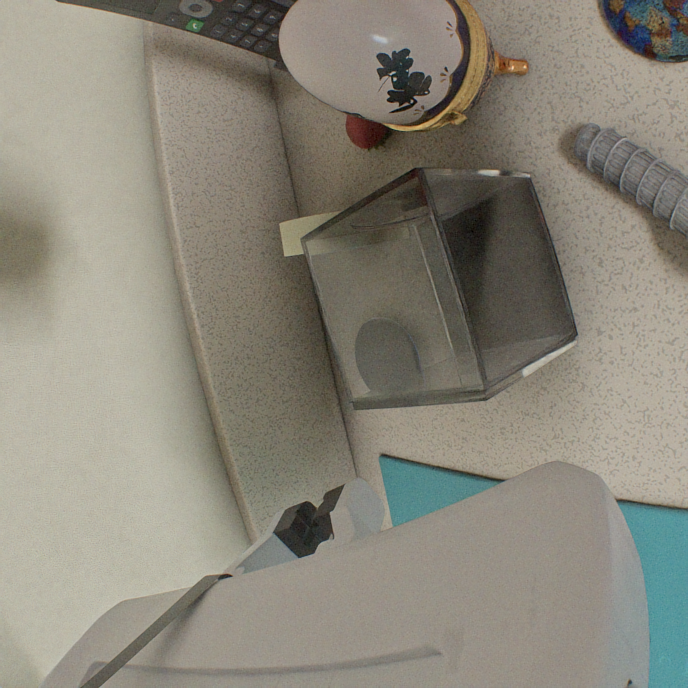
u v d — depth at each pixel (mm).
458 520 89
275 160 322
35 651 214
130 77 270
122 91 267
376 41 129
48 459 241
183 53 274
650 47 125
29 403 235
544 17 159
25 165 230
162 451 289
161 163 276
